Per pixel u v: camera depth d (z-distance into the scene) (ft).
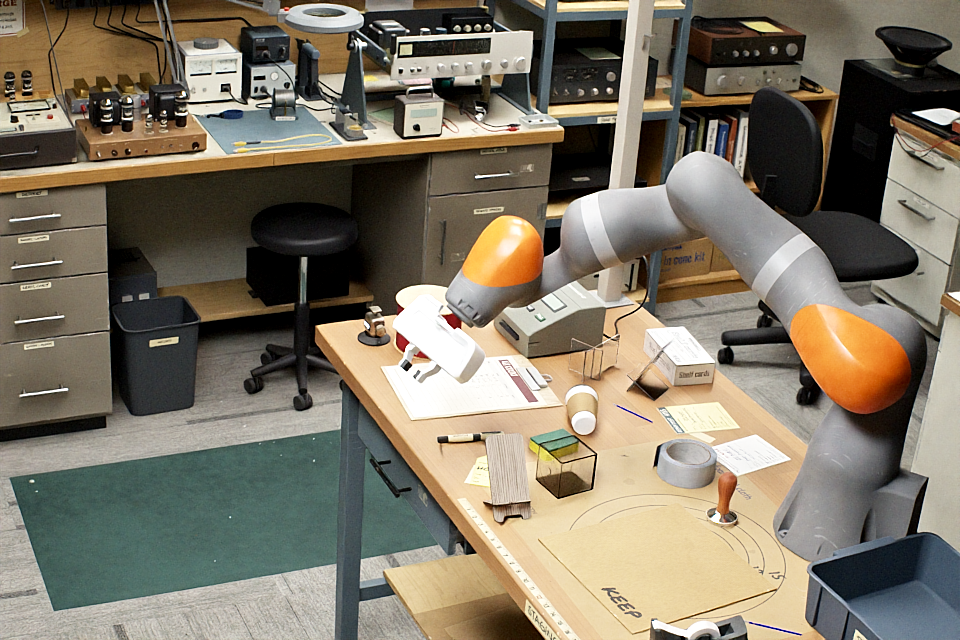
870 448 8.572
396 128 14.916
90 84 15.533
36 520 13.432
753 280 8.709
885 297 19.116
